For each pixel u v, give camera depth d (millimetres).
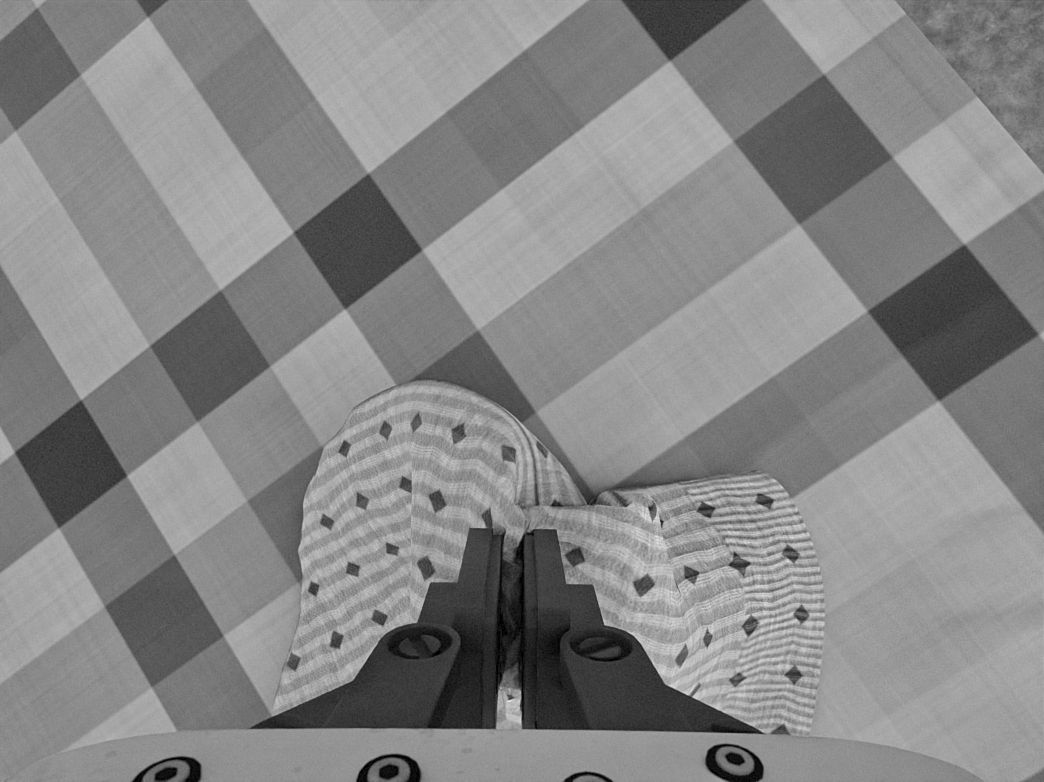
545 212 190
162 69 211
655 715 78
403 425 167
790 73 181
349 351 198
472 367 192
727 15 184
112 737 206
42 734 209
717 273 182
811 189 179
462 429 152
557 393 188
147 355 208
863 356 176
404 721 76
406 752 60
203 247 207
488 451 144
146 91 212
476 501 143
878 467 174
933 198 174
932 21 855
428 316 194
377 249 198
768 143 181
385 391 175
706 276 183
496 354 191
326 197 201
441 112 196
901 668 171
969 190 173
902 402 174
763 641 169
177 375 206
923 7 858
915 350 174
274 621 199
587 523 139
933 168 174
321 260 200
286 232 202
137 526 207
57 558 211
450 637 96
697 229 183
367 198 199
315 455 198
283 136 204
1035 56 835
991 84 842
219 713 200
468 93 195
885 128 177
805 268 179
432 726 78
